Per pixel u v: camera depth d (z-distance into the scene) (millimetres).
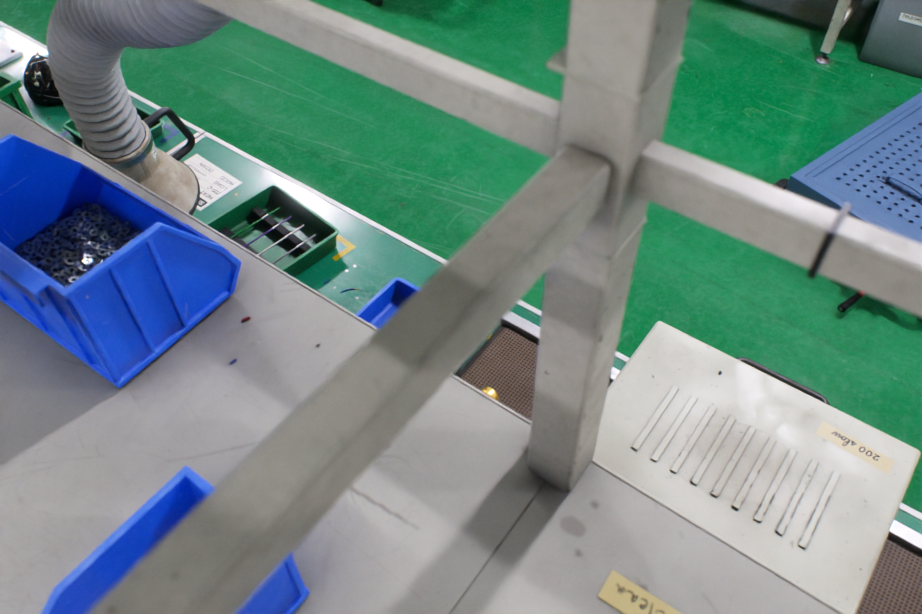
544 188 358
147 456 641
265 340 718
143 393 682
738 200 356
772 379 995
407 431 651
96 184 818
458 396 673
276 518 257
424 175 2884
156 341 699
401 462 632
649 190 384
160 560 246
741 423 954
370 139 3032
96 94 1018
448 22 3586
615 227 401
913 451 924
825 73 3247
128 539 526
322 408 282
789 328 2375
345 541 589
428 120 3104
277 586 521
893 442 933
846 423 951
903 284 331
